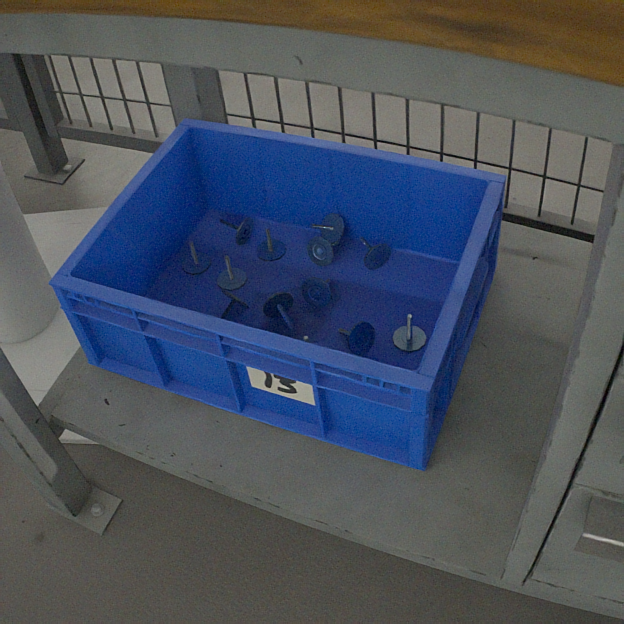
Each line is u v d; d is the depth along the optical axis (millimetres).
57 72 1733
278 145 881
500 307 871
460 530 694
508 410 778
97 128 1298
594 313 310
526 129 1387
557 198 1251
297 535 899
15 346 1130
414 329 841
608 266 287
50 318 1152
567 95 235
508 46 184
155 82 1629
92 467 988
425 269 904
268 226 980
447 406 774
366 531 705
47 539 917
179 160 915
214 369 774
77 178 1421
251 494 744
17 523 935
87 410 830
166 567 883
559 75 230
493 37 184
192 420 810
